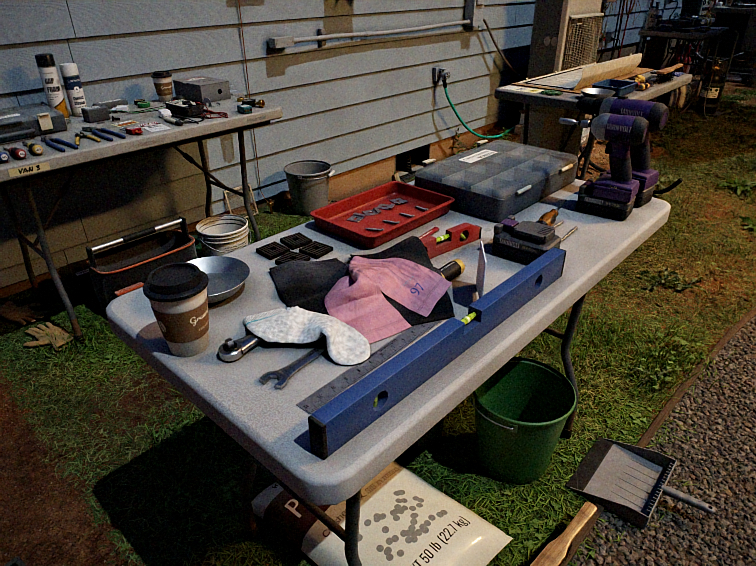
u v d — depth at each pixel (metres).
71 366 1.987
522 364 1.584
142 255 2.395
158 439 1.673
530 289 0.933
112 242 2.161
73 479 1.538
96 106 2.164
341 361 0.797
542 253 1.032
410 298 0.929
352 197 1.296
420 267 0.978
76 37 2.260
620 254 1.134
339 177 3.733
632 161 1.307
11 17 2.076
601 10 4.601
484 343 0.842
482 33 4.344
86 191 2.510
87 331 2.185
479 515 1.428
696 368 1.936
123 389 1.875
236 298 0.965
